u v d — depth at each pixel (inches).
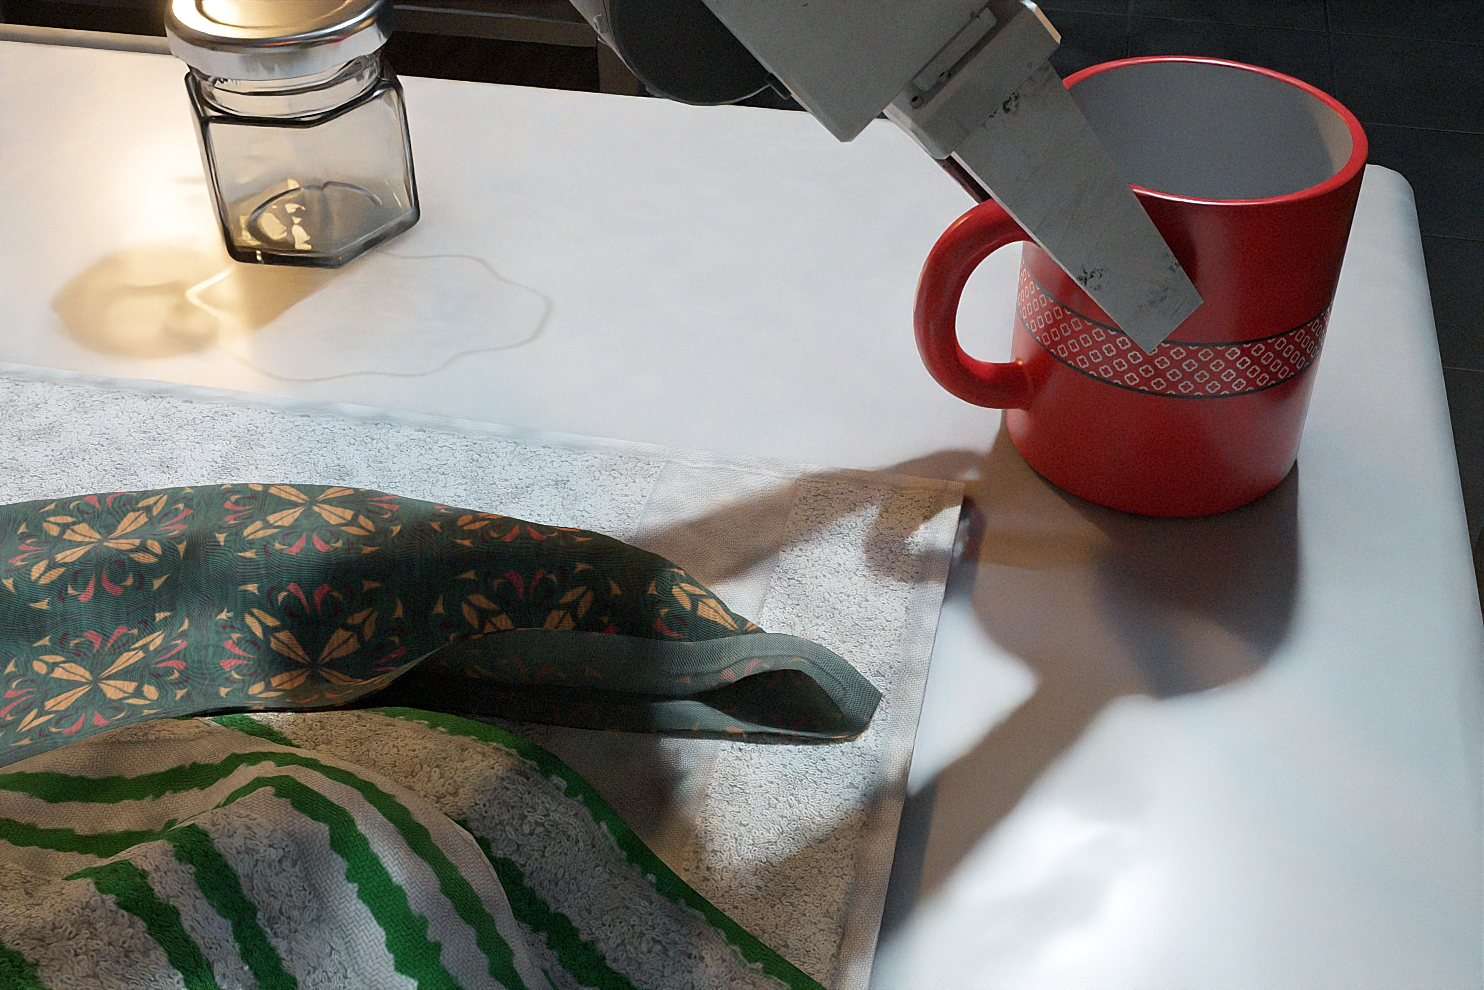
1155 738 15.94
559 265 22.28
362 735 14.46
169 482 18.66
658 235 22.84
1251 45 105.51
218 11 20.81
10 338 21.09
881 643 16.69
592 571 16.64
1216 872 14.75
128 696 15.36
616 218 23.18
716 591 17.27
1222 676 16.54
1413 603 17.31
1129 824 15.16
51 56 27.15
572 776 13.91
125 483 18.65
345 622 16.41
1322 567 17.73
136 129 25.24
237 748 13.30
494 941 12.36
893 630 16.83
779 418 19.74
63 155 24.66
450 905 12.28
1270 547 17.97
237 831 11.69
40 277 22.16
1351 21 108.11
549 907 13.60
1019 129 14.08
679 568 16.83
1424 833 15.06
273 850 11.76
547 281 21.99
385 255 22.50
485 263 22.33
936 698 16.35
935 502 18.31
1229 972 13.98
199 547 16.60
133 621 16.40
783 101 100.10
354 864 12.03
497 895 12.78
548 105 25.72
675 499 18.38
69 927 10.48
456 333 21.10
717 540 17.87
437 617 16.50
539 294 21.76
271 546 16.57
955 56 13.40
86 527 17.26
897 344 20.86
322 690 15.76
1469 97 100.10
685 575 16.77
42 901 10.67
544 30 65.84
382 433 19.28
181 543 16.66
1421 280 22.11
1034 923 14.36
